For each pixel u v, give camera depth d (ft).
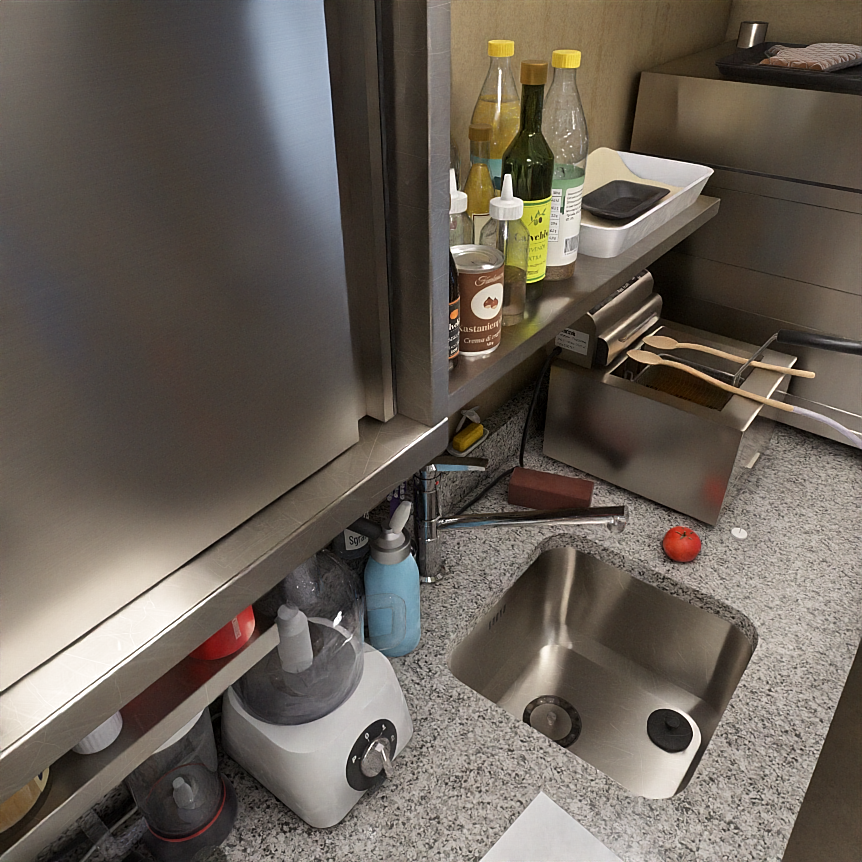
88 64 0.978
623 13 4.527
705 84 4.590
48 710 1.198
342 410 1.691
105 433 1.203
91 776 1.930
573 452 4.958
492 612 4.282
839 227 4.505
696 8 5.363
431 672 3.730
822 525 4.595
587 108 4.589
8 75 0.908
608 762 4.334
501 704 4.654
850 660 3.771
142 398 1.237
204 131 1.152
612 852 3.012
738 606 4.068
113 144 1.043
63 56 0.950
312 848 3.034
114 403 1.196
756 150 4.588
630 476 4.752
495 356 2.870
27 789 1.805
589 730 4.505
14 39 0.899
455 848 3.030
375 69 1.396
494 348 2.903
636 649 4.728
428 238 1.557
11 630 1.193
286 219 1.351
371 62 1.381
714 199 4.394
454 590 4.178
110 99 1.018
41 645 1.251
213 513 1.472
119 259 1.113
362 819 3.130
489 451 4.875
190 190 1.169
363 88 1.399
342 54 1.391
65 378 1.112
